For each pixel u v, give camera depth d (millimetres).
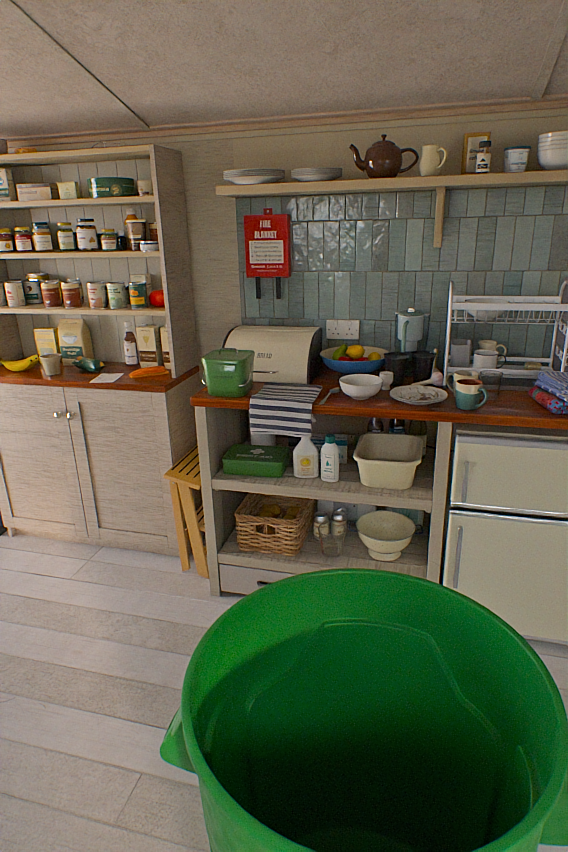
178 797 1553
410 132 2110
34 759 1675
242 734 1203
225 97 2046
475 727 1138
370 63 1785
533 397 1924
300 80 1906
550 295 2171
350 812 1432
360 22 1584
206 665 1029
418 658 1219
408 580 1191
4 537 2891
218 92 2012
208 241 2458
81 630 2208
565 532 1872
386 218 2230
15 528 2906
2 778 1620
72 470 2608
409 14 1540
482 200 2120
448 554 2016
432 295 2285
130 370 2572
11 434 2641
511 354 2282
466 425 1946
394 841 1414
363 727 1337
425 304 2304
